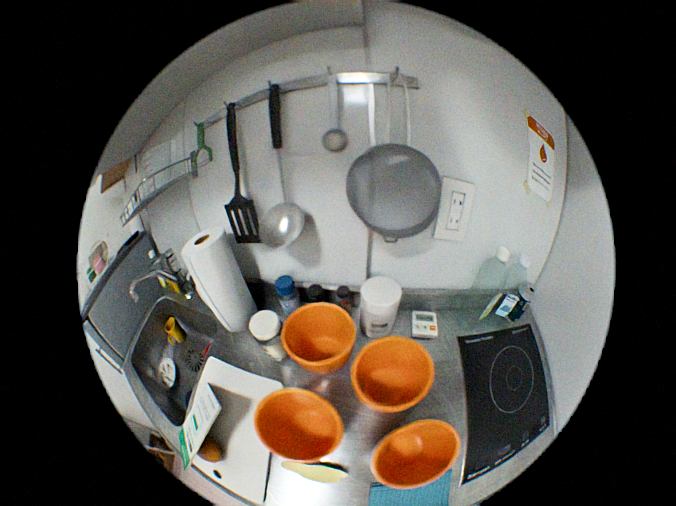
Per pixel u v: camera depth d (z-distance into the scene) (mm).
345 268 393
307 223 337
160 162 219
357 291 409
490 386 219
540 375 158
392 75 141
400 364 287
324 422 220
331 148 216
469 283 377
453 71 98
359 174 227
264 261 408
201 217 345
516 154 164
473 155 207
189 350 461
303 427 209
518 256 302
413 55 98
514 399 159
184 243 407
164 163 227
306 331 340
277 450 120
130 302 259
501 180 215
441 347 333
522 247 284
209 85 114
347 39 86
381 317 322
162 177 255
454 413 204
